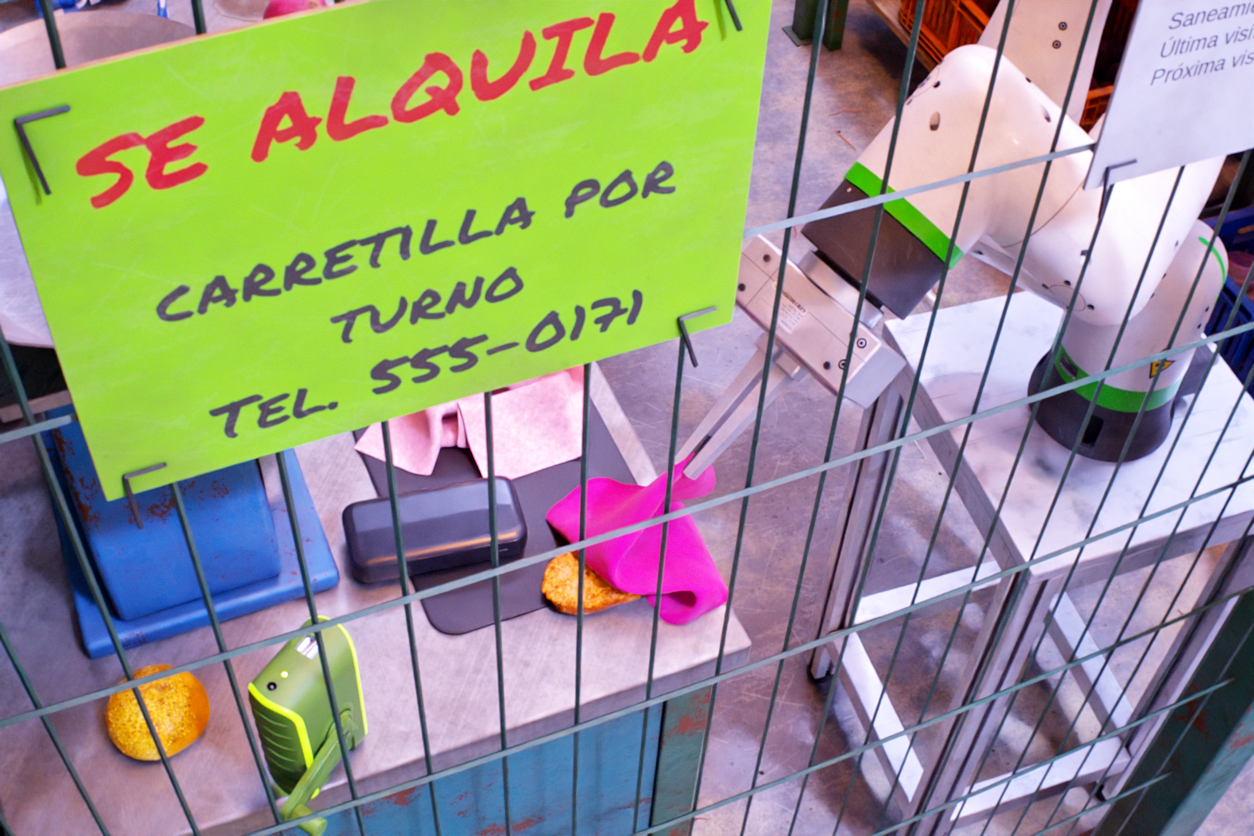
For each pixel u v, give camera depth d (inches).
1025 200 41.81
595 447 49.72
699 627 45.57
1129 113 29.23
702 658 44.89
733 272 27.94
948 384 61.98
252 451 26.19
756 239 44.21
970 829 78.14
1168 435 60.72
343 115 21.86
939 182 28.81
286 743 38.42
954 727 66.35
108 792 41.00
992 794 73.52
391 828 46.19
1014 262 56.85
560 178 24.52
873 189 42.02
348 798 42.40
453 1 21.19
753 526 90.52
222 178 21.77
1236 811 79.08
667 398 96.75
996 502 58.11
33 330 36.10
